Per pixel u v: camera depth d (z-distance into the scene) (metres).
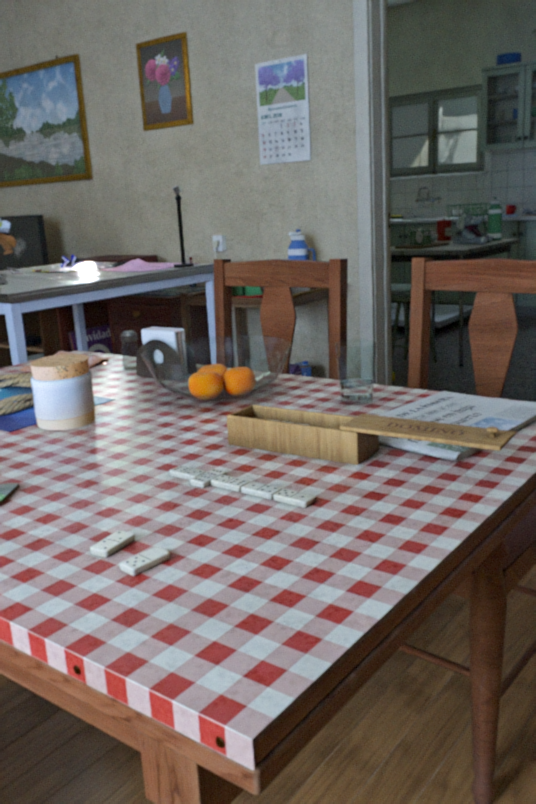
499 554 1.243
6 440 1.201
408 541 0.774
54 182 4.575
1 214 5.006
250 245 3.813
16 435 1.226
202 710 0.532
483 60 6.898
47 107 4.470
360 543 0.775
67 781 1.508
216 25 3.620
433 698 1.699
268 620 0.642
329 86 3.336
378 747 1.555
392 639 0.658
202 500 0.912
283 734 0.530
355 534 0.797
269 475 0.983
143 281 2.898
